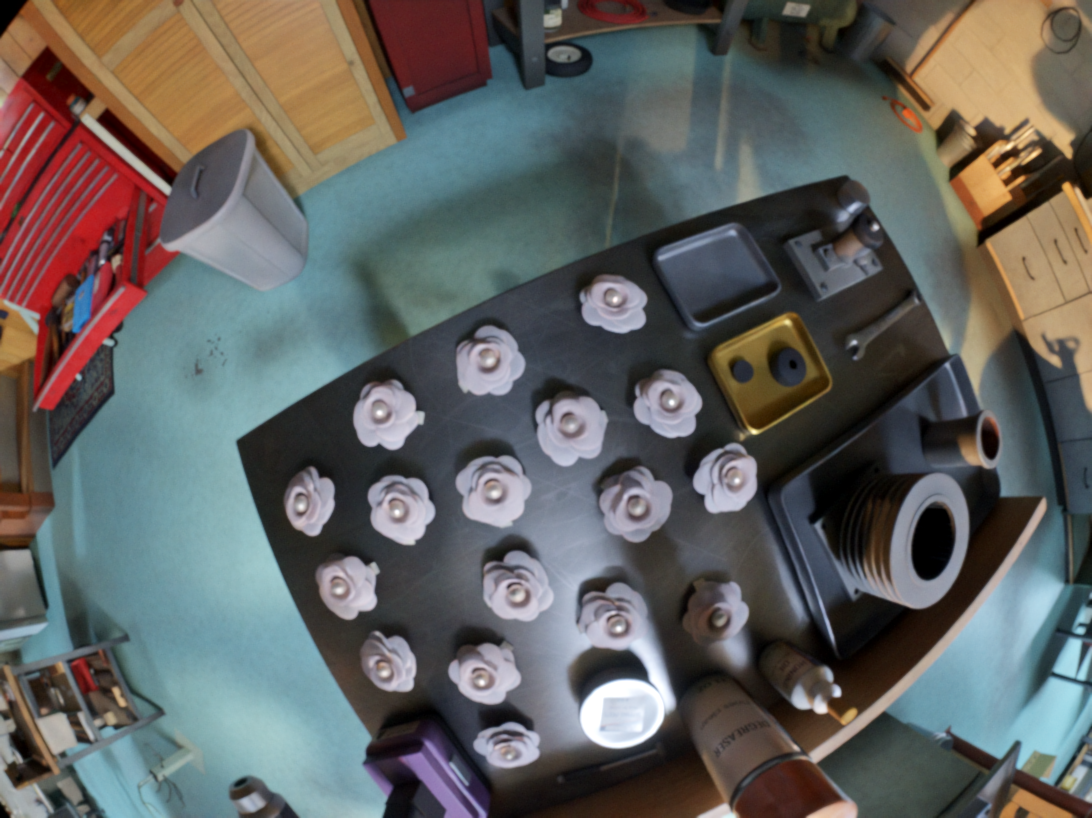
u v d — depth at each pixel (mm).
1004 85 771
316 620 324
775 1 1143
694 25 1490
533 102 1370
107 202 674
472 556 336
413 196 1302
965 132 1145
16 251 410
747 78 1433
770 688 322
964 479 347
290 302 1246
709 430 353
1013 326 1308
